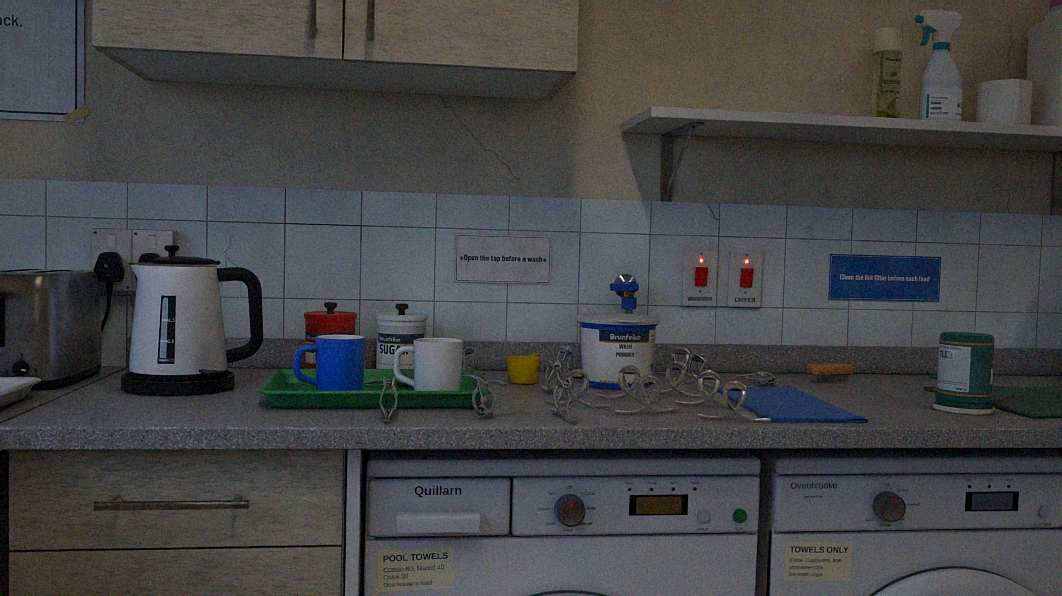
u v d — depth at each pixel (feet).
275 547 4.343
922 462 4.818
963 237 6.761
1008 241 6.810
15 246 5.891
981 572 4.842
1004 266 6.816
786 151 6.551
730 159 6.499
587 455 4.667
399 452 4.620
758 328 6.587
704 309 6.525
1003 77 6.742
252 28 5.042
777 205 6.557
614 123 6.374
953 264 6.761
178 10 4.985
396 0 5.136
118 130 5.943
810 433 4.520
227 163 6.044
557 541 4.590
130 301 6.003
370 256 6.194
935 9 6.644
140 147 5.967
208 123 6.015
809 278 6.618
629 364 5.570
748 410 4.963
